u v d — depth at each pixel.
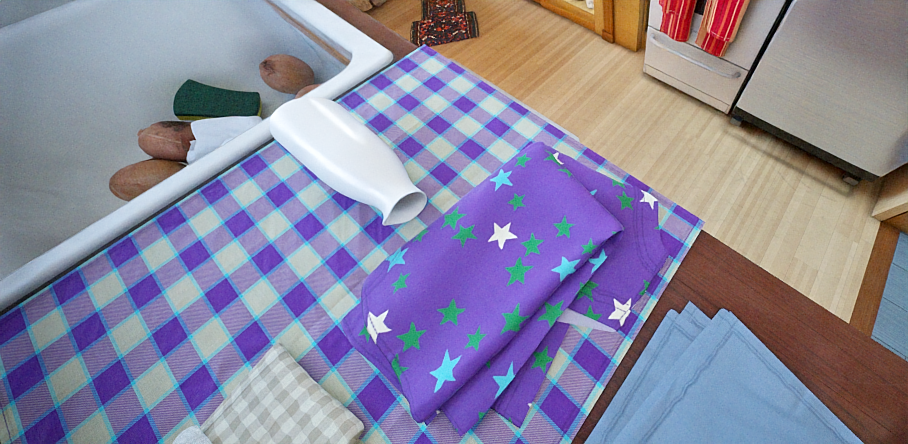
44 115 0.428
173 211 0.273
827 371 0.215
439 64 0.366
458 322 0.217
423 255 0.232
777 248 1.160
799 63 0.981
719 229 1.197
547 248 0.239
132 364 0.216
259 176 0.291
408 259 0.235
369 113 0.329
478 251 0.236
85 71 0.437
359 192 0.239
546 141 0.311
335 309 0.233
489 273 0.230
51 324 0.229
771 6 0.979
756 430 0.196
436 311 0.218
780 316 0.232
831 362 0.217
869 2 0.761
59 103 0.433
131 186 0.426
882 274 1.107
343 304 0.235
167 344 0.222
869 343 0.223
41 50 0.405
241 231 0.264
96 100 0.455
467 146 0.308
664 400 0.203
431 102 0.336
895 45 0.793
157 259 0.252
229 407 0.195
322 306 0.235
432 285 0.221
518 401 0.204
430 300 0.218
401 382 0.201
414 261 0.231
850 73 0.910
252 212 0.273
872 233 1.189
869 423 0.201
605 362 0.216
